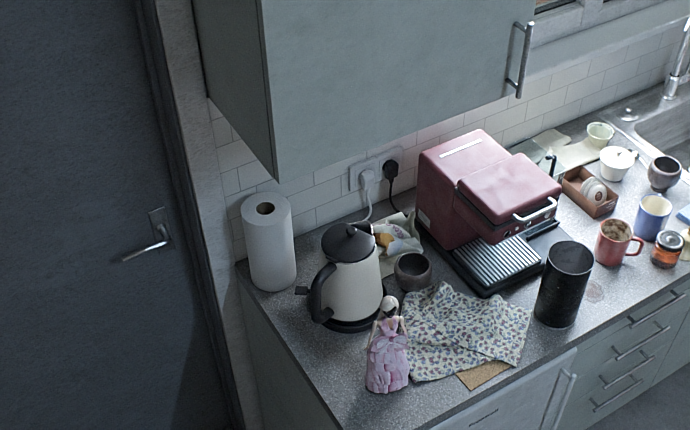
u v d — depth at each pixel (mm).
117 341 2027
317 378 1664
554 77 2112
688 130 2466
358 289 1672
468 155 1795
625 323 1957
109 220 1756
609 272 1862
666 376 2505
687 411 2582
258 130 1337
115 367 2089
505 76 1490
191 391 2343
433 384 1647
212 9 1308
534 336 1731
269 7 1110
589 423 2365
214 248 1830
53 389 2014
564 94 2188
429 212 1872
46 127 1519
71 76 1478
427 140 1997
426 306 1775
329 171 1878
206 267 1881
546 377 1783
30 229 1654
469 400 1626
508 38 1424
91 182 1662
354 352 1711
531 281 1847
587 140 2176
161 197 1795
